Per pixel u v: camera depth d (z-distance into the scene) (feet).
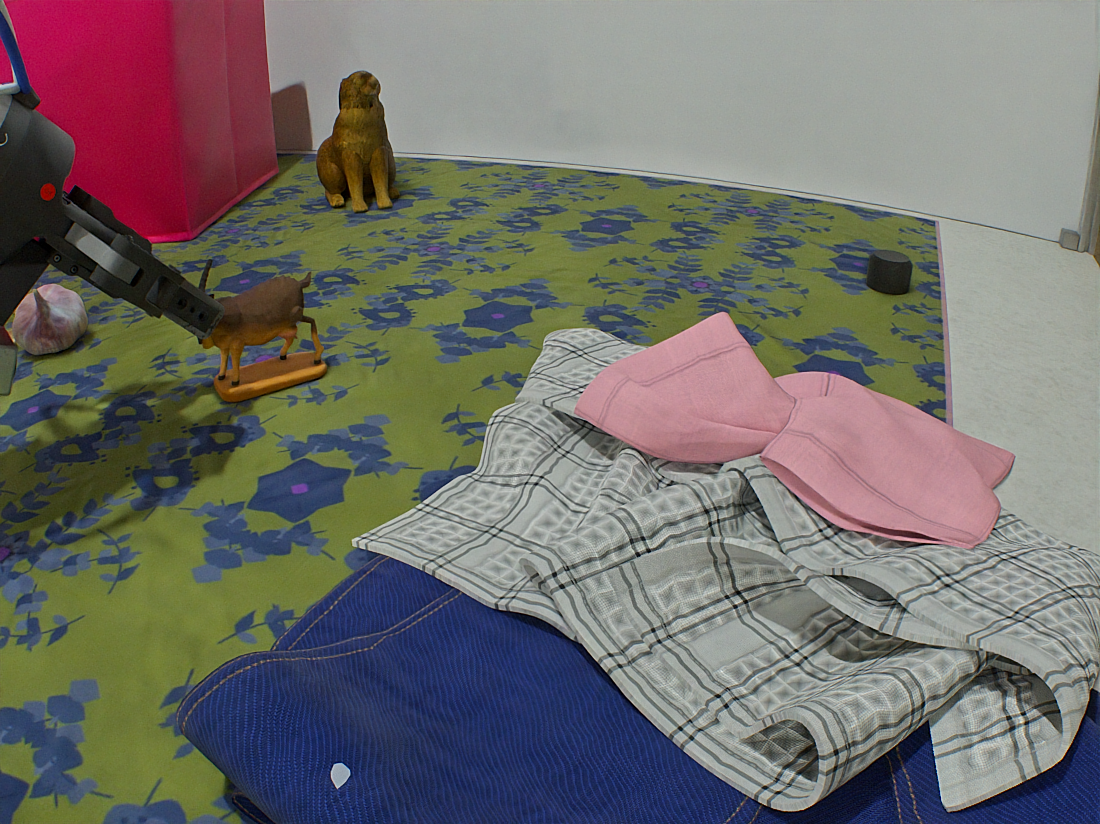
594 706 0.937
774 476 1.203
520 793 0.811
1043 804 0.697
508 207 2.693
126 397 1.640
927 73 2.530
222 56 2.593
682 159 3.049
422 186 2.956
